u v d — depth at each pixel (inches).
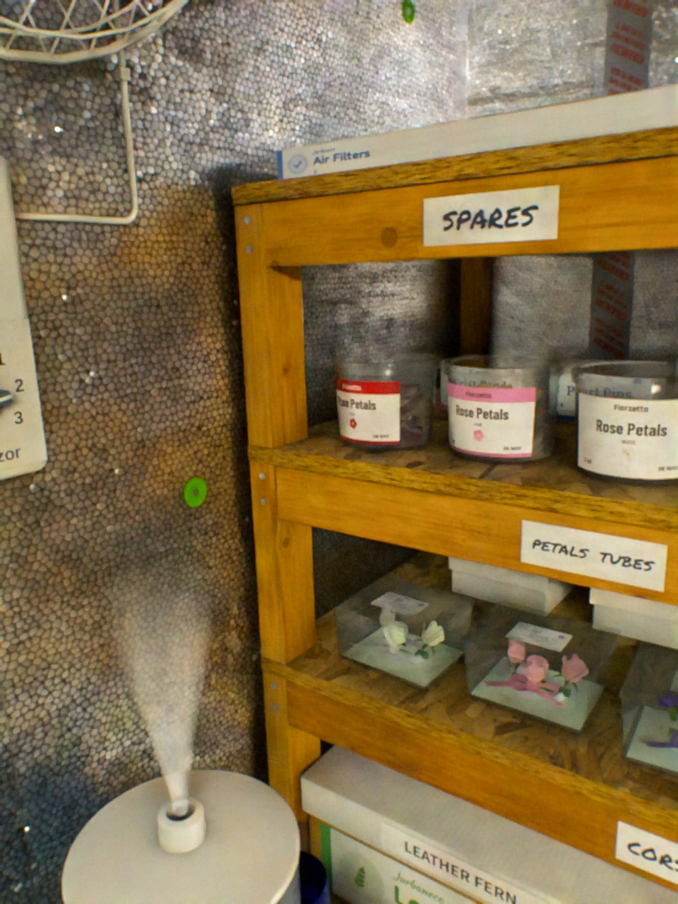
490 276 47.61
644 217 20.67
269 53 31.03
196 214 28.75
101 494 26.60
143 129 26.21
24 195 22.81
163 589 29.68
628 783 25.34
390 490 28.05
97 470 26.33
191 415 29.79
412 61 40.41
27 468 21.88
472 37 44.92
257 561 33.40
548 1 41.97
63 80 23.46
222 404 31.20
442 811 32.88
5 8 21.64
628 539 22.94
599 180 21.16
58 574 25.49
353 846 34.59
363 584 42.79
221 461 31.65
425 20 41.02
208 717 32.88
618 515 22.94
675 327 41.72
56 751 26.29
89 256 24.99
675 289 41.29
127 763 29.20
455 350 49.00
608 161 20.87
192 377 29.59
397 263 41.63
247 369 31.14
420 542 27.74
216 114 28.99
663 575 22.54
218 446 31.35
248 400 31.51
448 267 46.75
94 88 24.41
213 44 28.41
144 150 26.36
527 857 30.15
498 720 29.14
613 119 21.89
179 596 30.48
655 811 24.39
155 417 28.25
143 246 26.81
